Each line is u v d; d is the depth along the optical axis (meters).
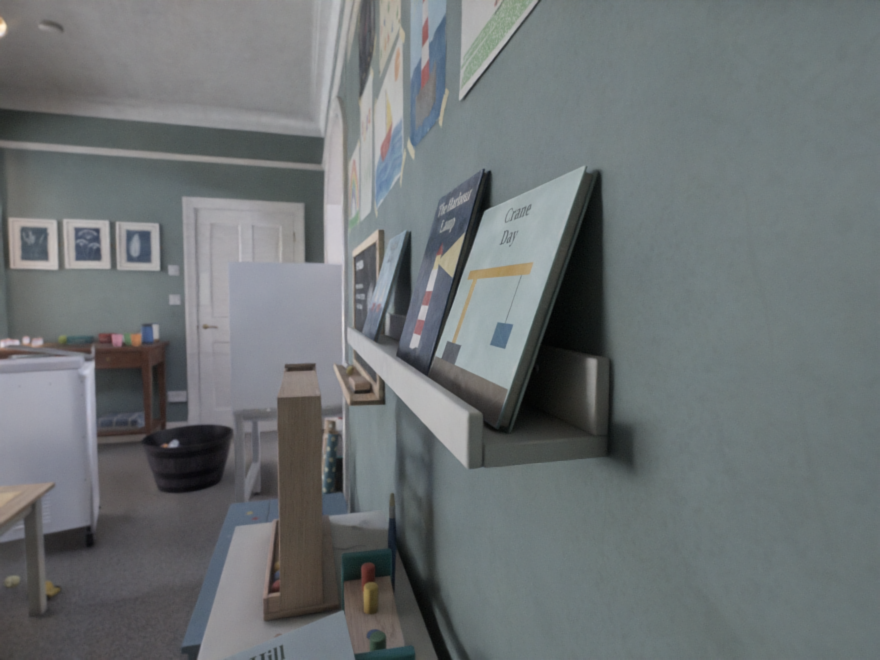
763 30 0.230
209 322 4.451
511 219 0.461
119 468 3.652
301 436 0.810
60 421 2.398
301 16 2.847
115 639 1.849
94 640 1.843
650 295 0.307
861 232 0.191
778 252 0.224
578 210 0.359
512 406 0.355
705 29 0.263
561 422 0.384
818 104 0.206
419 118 0.892
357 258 1.843
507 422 0.355
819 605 0.208
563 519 0.413
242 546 1.052
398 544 1.151
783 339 0.222
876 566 0.187
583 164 0.378
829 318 0.203
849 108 0.194
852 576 0.195
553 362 0.400
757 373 0.235
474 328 0.457
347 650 0.583
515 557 0.509
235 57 3.347
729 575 0.252
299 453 0.811
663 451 0.297
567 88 0.399
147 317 4.313
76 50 3.264
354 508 2.173
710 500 0.263
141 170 4.228
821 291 0.206
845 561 0.198
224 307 4.487
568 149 0.399
